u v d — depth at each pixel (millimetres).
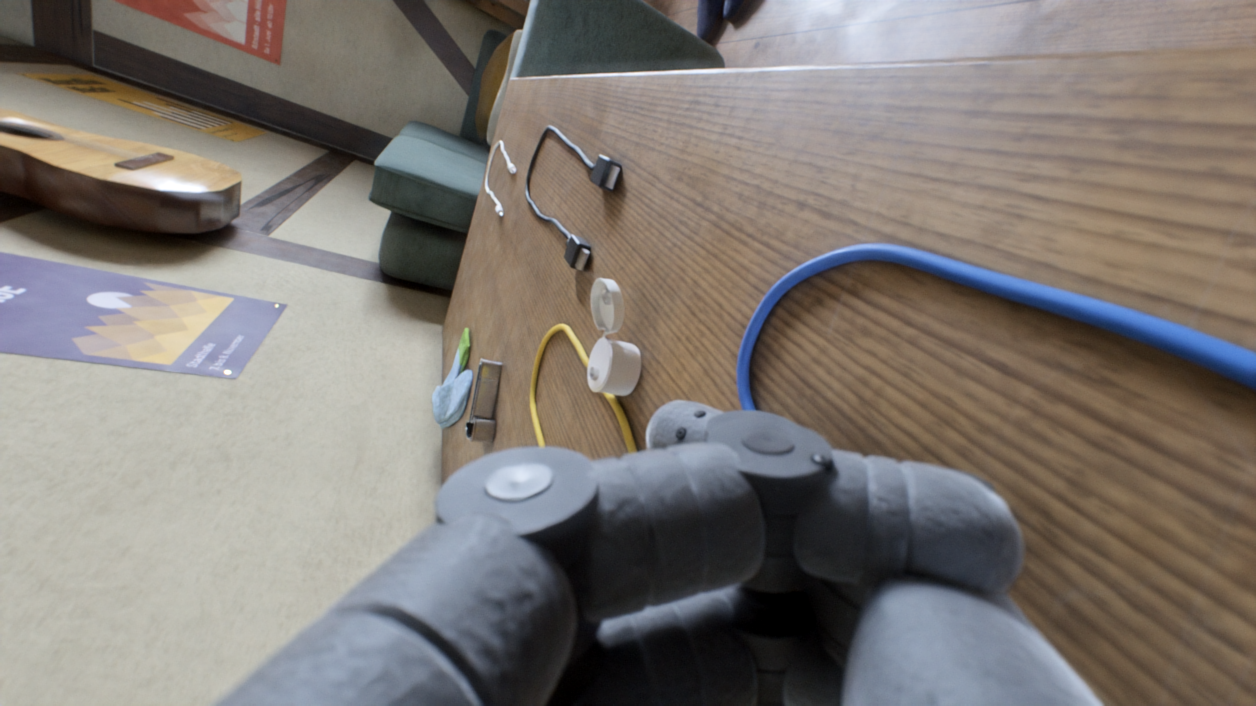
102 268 834
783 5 1192
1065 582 82
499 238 662
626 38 1017
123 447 555
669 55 1065
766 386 153
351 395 793
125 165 933
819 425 132
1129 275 82
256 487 576
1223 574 67
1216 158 76
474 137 2501
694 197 216
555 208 428
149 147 1093
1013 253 98
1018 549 62
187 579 461
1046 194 95
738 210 185
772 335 155
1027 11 677
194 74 2146
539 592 51
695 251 207
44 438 528
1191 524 71
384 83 2415
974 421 99
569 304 342
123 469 532
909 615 58
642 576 61
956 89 116
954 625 55
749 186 182
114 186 875
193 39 2093
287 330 885
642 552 61
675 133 246
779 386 148
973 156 109
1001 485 92
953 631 54
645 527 62
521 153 639
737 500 67
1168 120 81
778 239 162
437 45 2419
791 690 75
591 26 982
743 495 67
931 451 105
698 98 231
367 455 690
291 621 463
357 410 766
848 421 124
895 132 129
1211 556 68
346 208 1656
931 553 61
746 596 83
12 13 1876
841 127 146
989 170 106
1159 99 83
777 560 71
